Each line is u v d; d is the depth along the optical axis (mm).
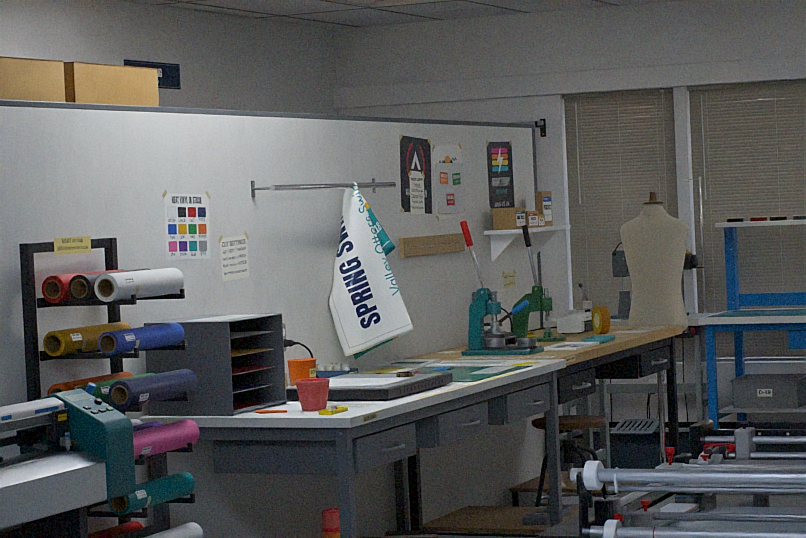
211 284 7012
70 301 5974
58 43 10796
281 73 13162
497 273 9499
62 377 6155
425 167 8752
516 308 8813
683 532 3569
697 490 3530
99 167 6377
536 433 9920
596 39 13157
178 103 11941
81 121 6290
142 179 6613
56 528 5459
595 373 9354
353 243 7820
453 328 8991
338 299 7802
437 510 8771
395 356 8411
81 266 6268
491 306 8496
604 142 13218
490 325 8520
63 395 5437
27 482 5039
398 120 8504
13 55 10413
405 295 8521
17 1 10458
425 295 8715
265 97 12949
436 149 8869
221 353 6439
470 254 9198
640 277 10040
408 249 8505
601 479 3593
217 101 12373
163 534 6051
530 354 8385
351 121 8083
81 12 11009
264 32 12960
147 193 6639
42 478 5100
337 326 7802
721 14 12817
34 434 5399
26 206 6005
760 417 12848
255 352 6619
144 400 5944
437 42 13604
